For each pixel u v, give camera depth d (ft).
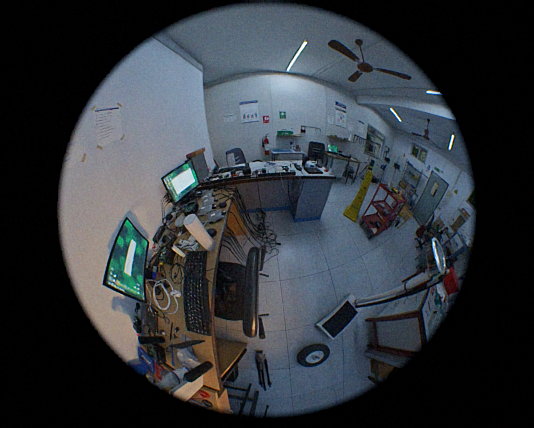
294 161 4.680
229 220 4.007
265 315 2.040
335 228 4.595
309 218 5.020
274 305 2.461
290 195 5.224
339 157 6.364
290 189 4.981
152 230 1.542
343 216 5.127
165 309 0.537
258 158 8.316
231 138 6.879
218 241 1.742
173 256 1.370
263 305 2.477
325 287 2.676
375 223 3.652
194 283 1.050
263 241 4.269
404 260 1.662
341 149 7.554
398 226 3.512
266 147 7.352
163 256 1.189
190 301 0.817
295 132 6.839
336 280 2.765
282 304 2.468
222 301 1.550
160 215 1.913
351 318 1.222
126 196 0.724
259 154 8.079
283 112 5.651
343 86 2.475
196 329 0.475
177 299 0.803
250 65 1.868
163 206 2.035
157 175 1.731
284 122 6.261
